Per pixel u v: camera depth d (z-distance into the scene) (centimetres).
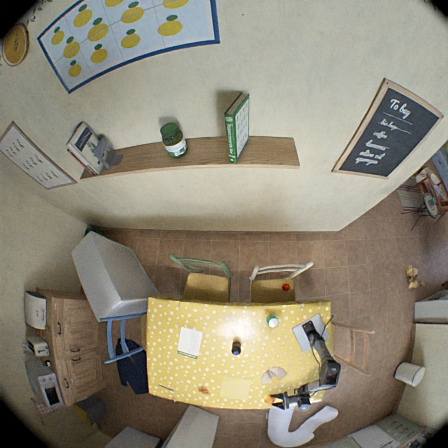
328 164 82.4
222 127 65.6
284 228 182.0
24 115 32.5
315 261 184.1
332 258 183.7
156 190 114.2
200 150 67.3
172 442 56.0
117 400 116.3
